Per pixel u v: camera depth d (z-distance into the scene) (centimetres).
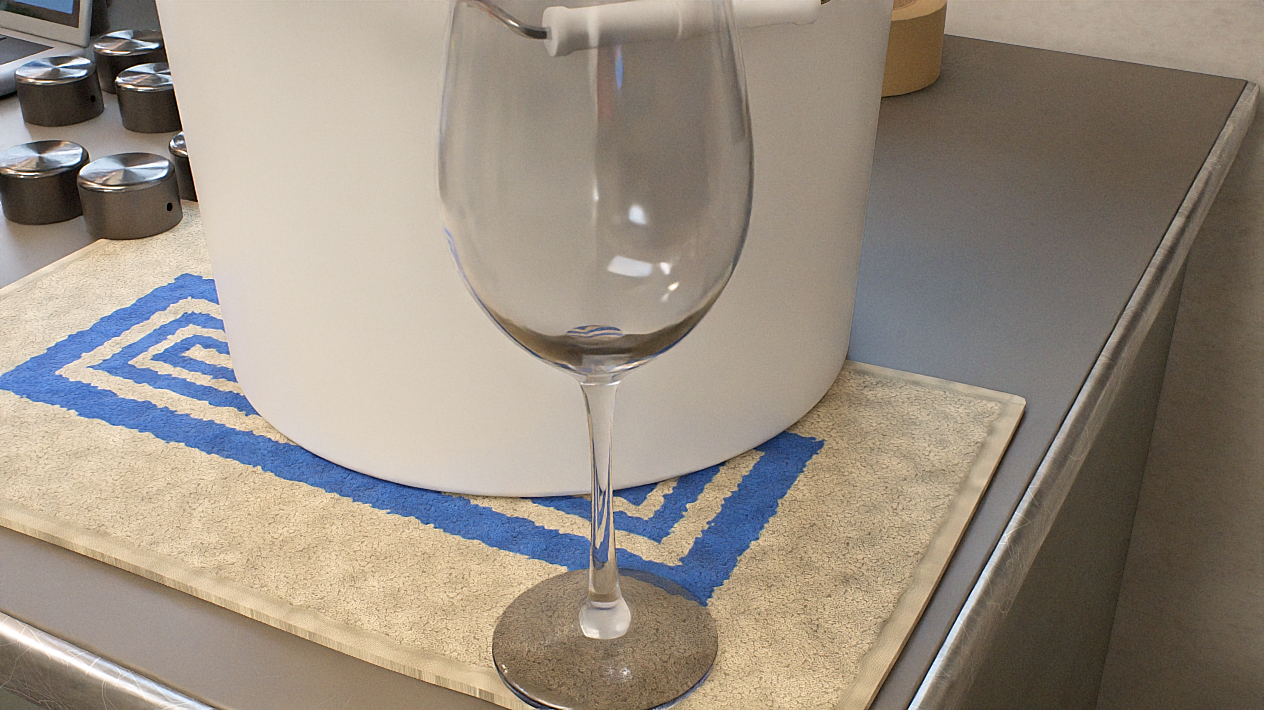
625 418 50.3
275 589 47.6
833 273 53.8
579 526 50.5
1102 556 92.9
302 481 52.9
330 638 45.5
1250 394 102.1
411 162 45.0
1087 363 61.1
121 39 90.0
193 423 56.3
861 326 63.9
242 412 56.9
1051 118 86.0
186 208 73.7
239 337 54.7
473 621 46.2
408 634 45.6
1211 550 108.9
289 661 45.2
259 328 52.5
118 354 60.8
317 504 51.7
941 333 63.4
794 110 47.5
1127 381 82.4
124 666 45.2
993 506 52.3
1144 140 83.0
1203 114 86.6
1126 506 99.0
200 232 71.3
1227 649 112.0
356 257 47.5
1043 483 54.0
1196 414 104.7
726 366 51.1
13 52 91.6
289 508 51.4
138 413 56.9
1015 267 68.9
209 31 46.4
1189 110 87.2
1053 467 54.9
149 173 70.3
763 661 44.6
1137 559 112.3
